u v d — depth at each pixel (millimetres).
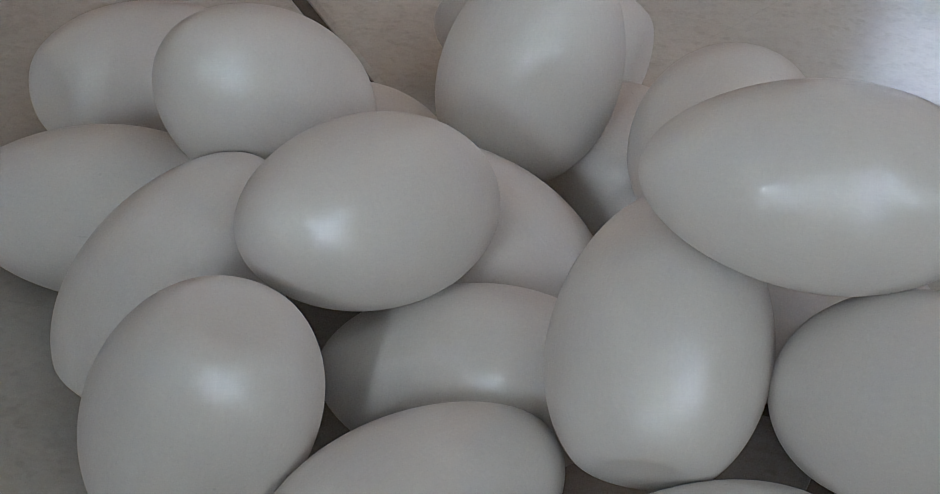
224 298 368
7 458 411
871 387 353
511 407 386
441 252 398
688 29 656
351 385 412
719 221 361
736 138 360
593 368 368
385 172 391
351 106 447
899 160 357
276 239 380
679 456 366
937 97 632
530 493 369
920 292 369
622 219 392
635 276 376
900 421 349
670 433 364
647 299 372
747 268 367
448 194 399
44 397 432
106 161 450
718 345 369
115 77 504
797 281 365
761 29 664
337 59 445
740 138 360
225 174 418
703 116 367
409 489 356
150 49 510
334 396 417
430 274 399
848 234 356
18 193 448
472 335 403
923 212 357
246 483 362
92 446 364
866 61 650
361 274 387
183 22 431
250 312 367
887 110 364
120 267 407
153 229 409
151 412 354
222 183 416
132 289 405
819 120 360
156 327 359
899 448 350
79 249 446
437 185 397
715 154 361
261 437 359
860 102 364
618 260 380
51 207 445
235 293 371
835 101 364
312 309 476
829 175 355
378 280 391
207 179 416
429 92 590
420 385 402
